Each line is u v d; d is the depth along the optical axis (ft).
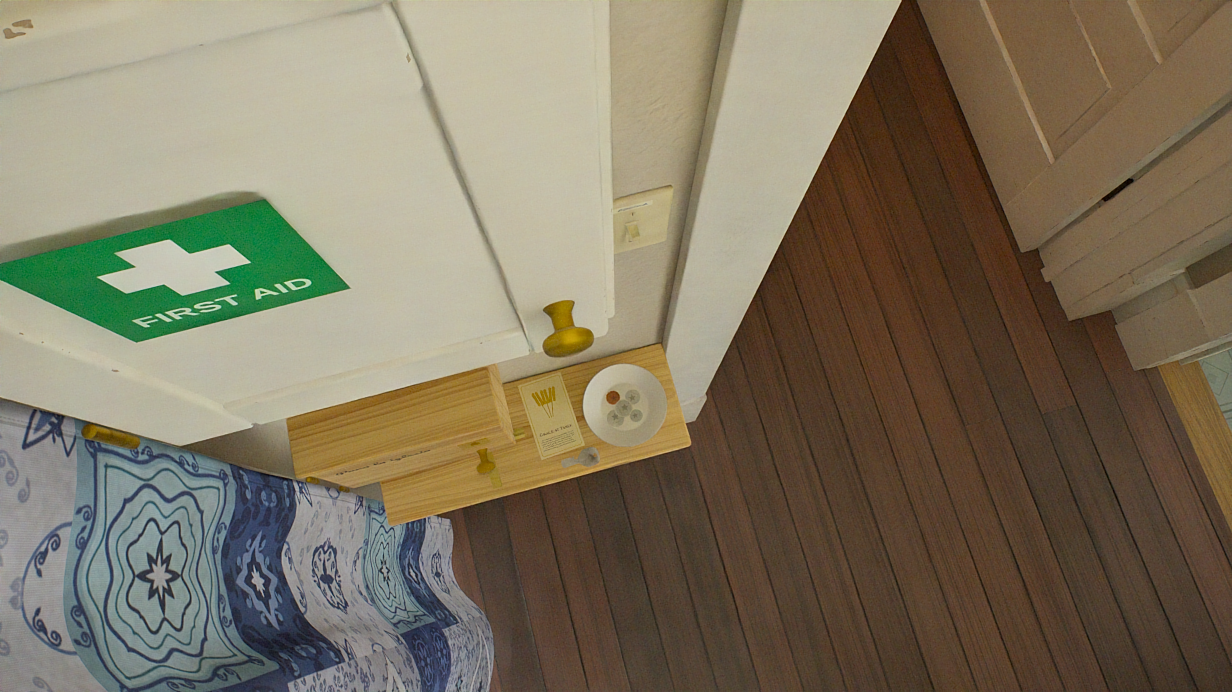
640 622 5.736
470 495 3.758
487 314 1.660
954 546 5.829
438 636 4.169
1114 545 5.816
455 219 1.221
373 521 3.882
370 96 0.859
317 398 1.839
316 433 2.661
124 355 1.381
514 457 3.797
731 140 1.973
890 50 6.800
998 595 5.745
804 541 5.852
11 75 0.676
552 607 5.769
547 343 1.613
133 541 1.957
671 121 1.950
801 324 6.242
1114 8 4.789
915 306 6.263
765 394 6.115
